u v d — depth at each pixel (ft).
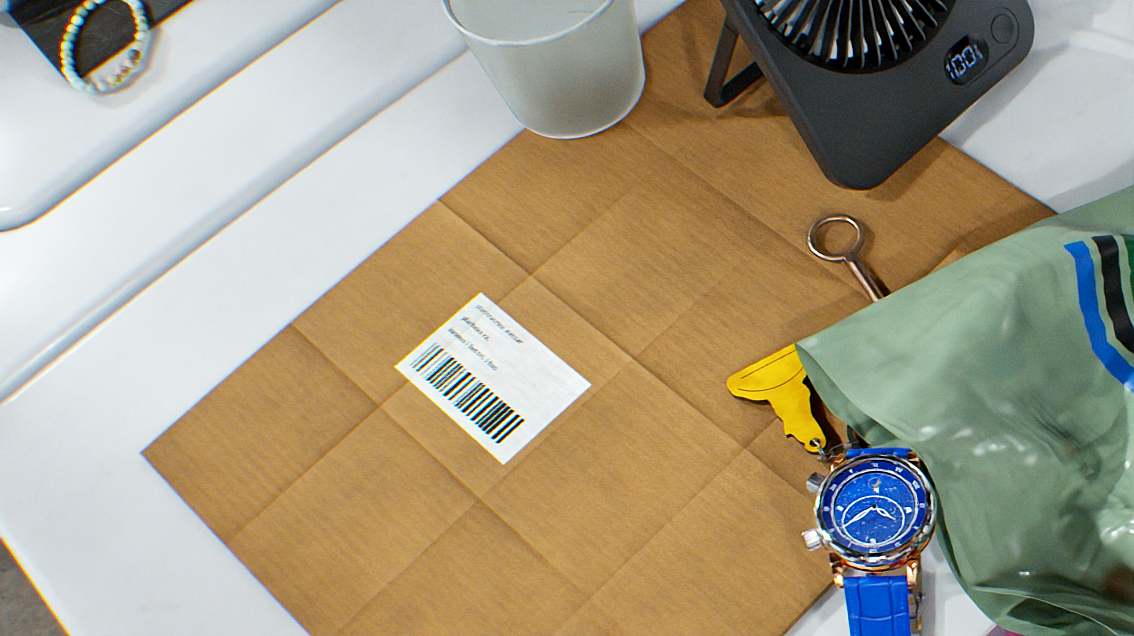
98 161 2.312
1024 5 2.345
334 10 2.447
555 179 2.270
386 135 2.333
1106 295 2.108
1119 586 1.939
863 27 2.230
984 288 2.019
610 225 2.228
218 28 2.419
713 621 1.933
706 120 2.321
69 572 1.978
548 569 1.967
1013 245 2.089
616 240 2.215
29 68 2.387
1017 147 2.309
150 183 2.279
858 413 2.046
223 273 2.211
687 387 2.096
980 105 2.348
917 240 2.211
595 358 2.119
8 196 2.261
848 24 2.127
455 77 2.388
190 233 2.238
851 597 1.717
